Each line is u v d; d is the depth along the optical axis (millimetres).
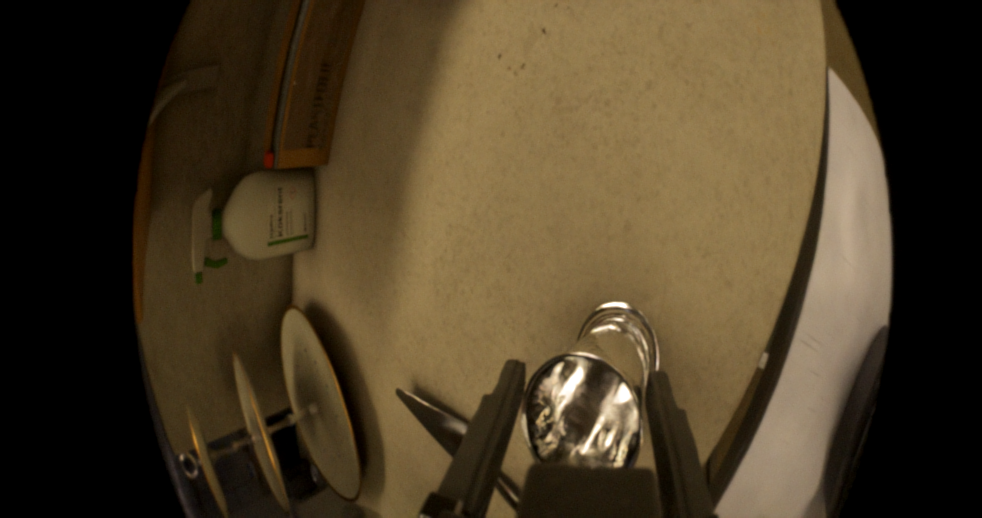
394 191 340
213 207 317
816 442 161
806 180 151
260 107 347
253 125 347
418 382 356
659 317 225
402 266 346
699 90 190
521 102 259
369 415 423
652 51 202
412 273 339
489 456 121
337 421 416
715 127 188
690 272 210
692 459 107
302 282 489
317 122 364
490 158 278
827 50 522
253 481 1428
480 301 300
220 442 1470
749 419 234
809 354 171
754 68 162
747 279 187
